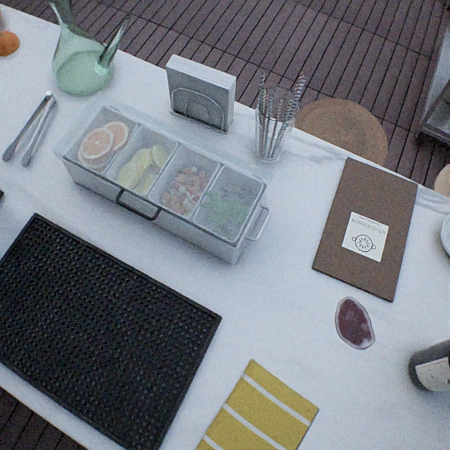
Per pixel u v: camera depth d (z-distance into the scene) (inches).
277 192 33.06
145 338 27.83
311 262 30.59
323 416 26.15
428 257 31.00
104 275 29.41
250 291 29.52
